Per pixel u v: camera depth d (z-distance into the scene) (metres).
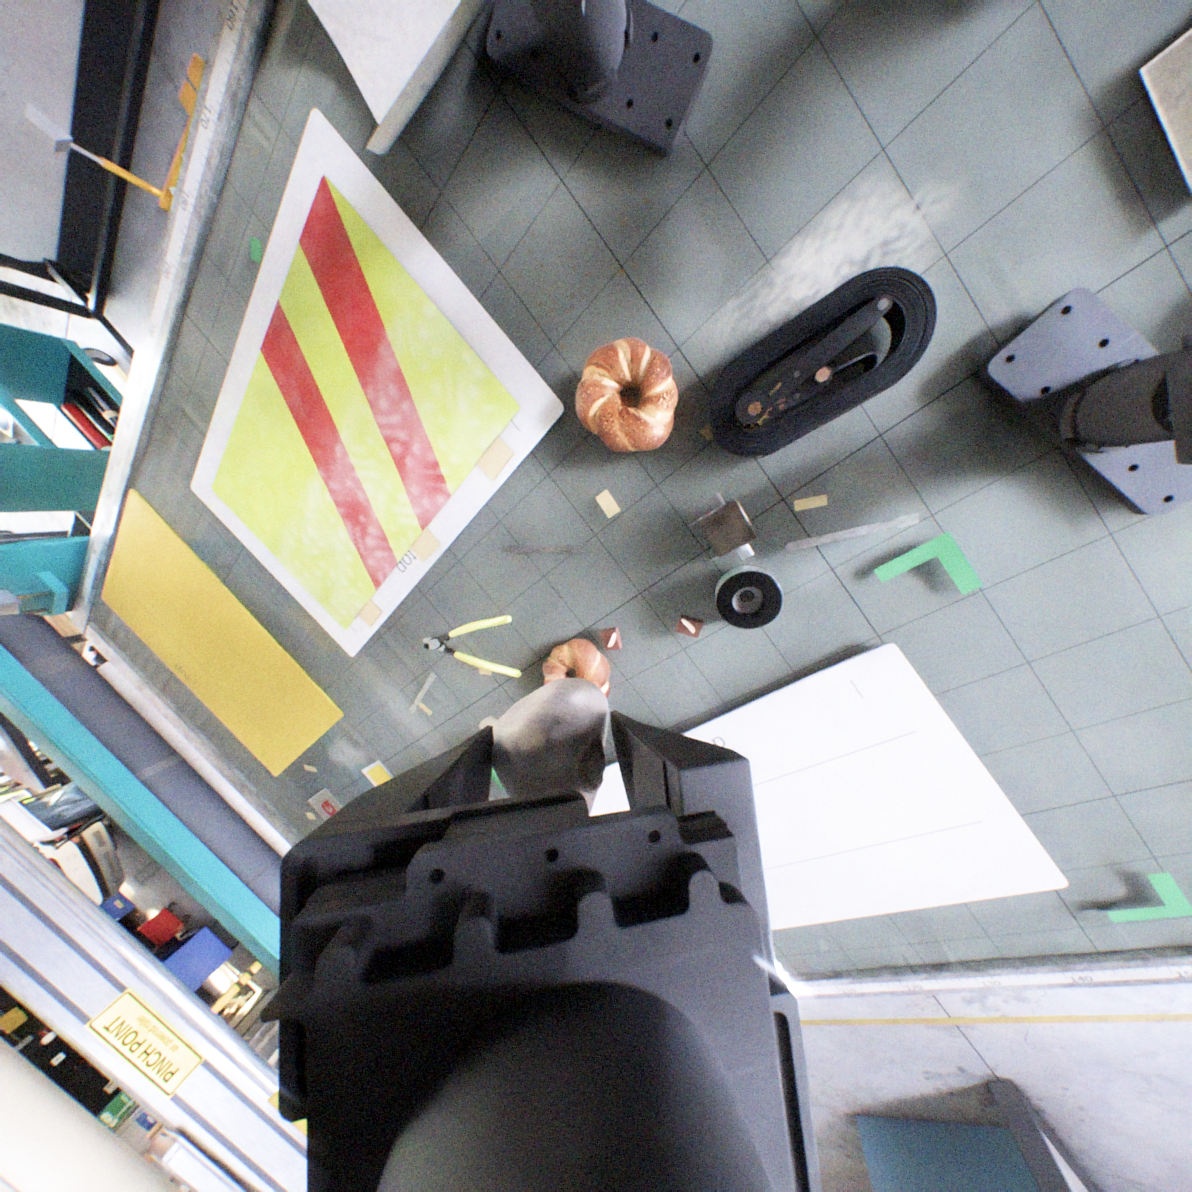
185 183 0.429
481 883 0.060
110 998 0.604
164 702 0.898
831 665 0.416
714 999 0.059
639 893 0.064
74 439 2.039
